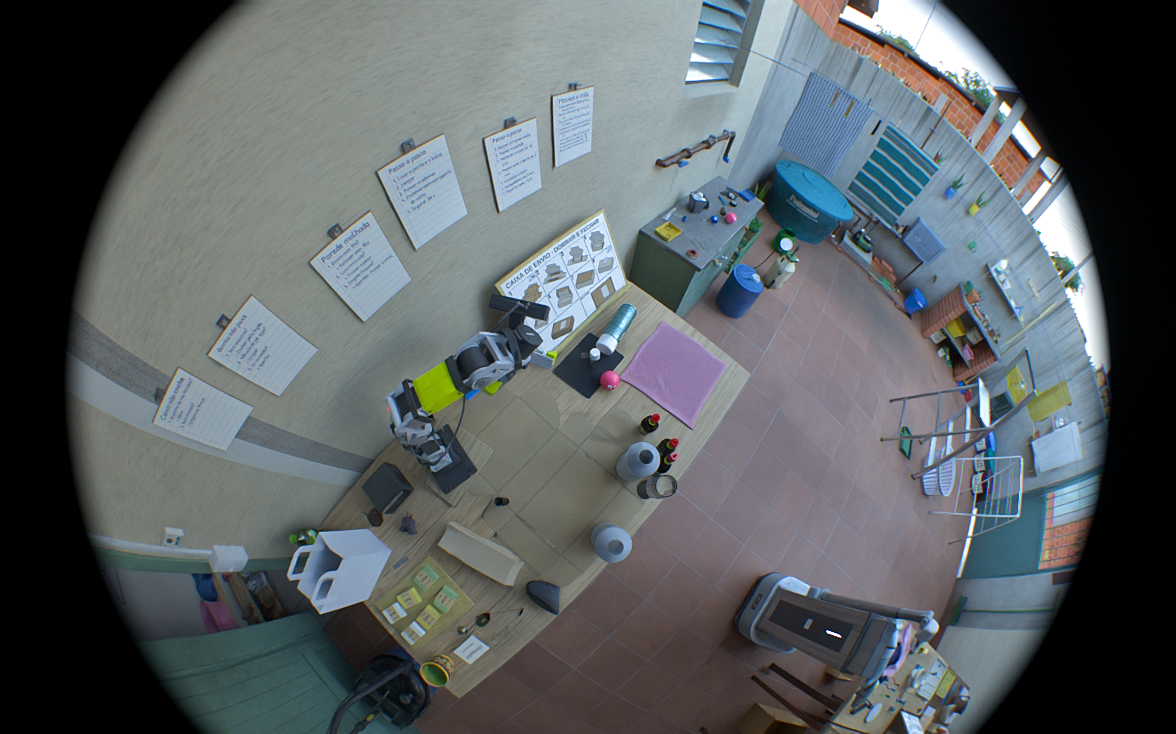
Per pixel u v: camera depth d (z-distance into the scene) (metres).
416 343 0.744
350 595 0.597
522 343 0.576
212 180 0.133
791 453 1.783
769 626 1.092
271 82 0.112
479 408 0.947
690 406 0.974
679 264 1.341
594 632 1.379
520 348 0.582
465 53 0.292
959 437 1.846
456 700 1.131
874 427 1.866
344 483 0.797
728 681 1.226
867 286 2.458
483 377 0.539
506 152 0.535
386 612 0.664
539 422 0.940
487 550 0.744
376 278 0.509
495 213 0.658
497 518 0.830
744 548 1.565
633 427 0.945
